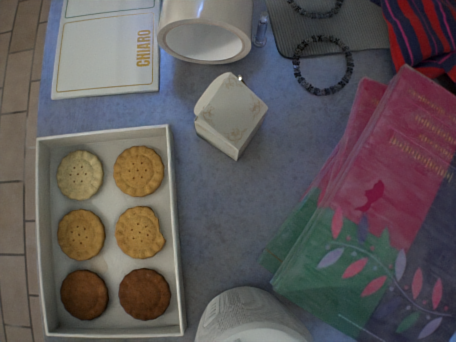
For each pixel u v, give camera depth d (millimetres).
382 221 275
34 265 1205
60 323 367
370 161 287
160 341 369
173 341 370
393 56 406
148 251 374
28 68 1328
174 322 369
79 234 376
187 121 408
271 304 252
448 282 255
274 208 393
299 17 426
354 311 261
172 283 376
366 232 274
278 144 404
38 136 405
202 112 331
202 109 332
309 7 429
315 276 271
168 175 394
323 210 287
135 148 391
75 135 370
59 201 389
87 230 377
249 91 347
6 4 1384
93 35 418
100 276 376
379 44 422
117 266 378
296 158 402
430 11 409
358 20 427
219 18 330
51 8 434
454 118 287
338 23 426
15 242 1218
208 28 417
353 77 418
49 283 361
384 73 420
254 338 208
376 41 422
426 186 277
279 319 220
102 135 378
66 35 418
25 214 1235
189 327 372
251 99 349
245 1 351
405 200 277
